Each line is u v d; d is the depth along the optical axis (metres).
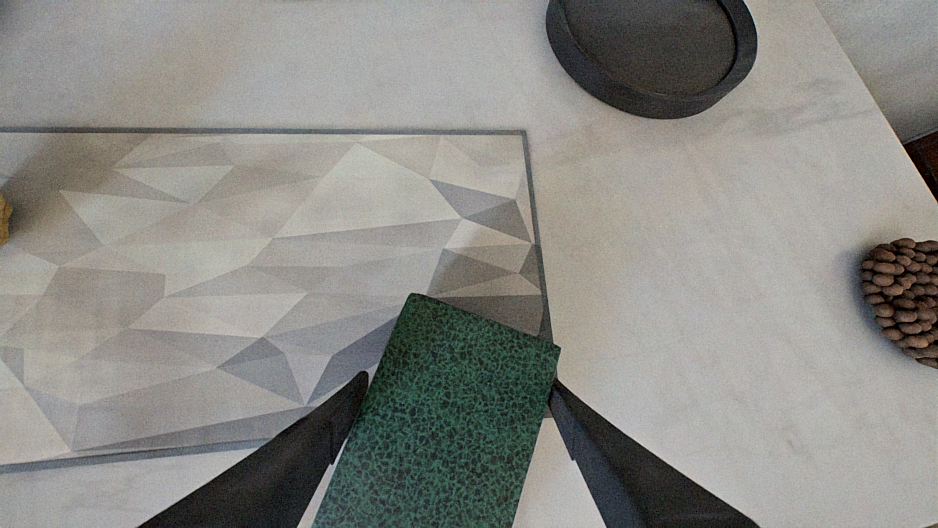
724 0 0.262
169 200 0.184
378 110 0.218
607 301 0.196
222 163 0.194
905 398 0.198
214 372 0.162
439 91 0.228
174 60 0.213
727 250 0.215
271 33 0.227
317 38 0.230
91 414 0.152
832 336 0.205
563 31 0.228
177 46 0.216
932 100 0.924
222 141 0.198
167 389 0.158
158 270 0.173
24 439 0.146
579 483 0.166
